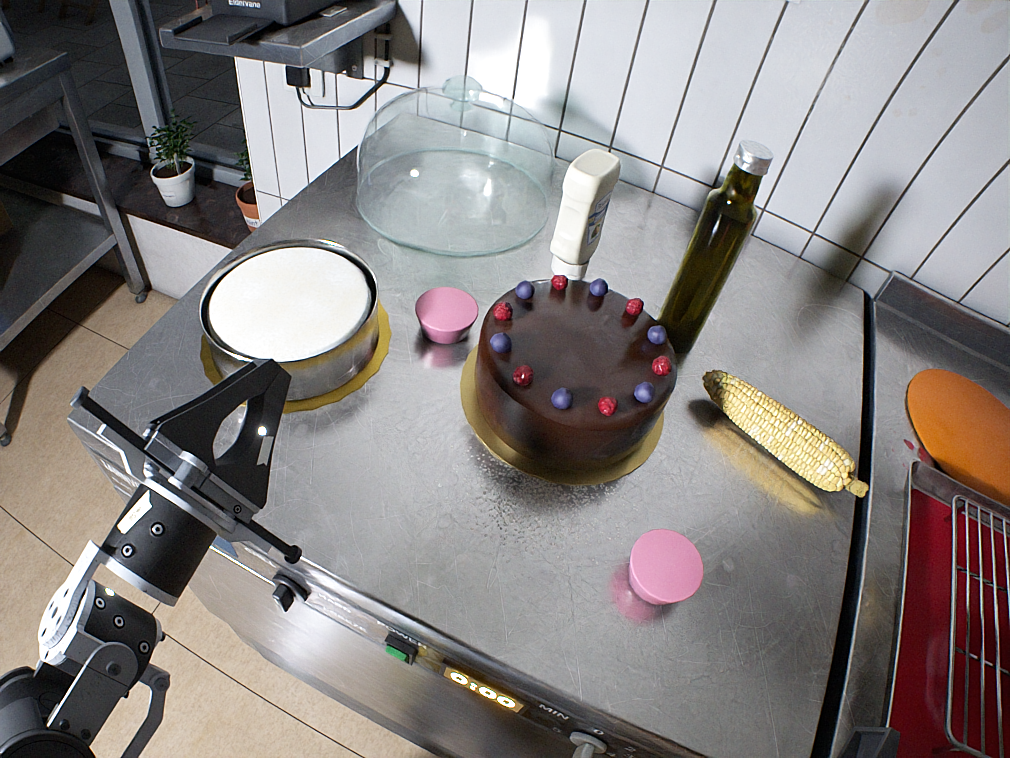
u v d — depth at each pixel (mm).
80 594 305
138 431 549
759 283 713
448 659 510
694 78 655
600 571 499
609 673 455
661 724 434
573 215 600
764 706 441
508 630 470
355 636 609
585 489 540
